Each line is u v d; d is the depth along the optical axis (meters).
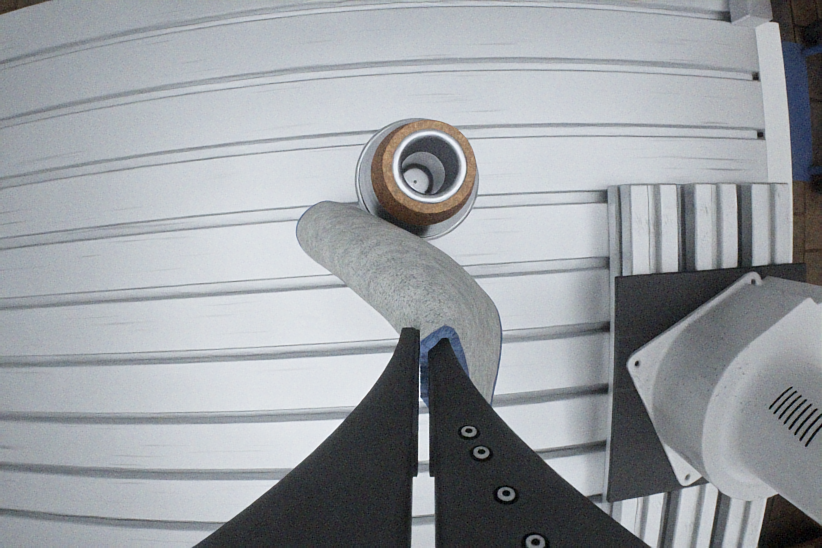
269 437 0.401
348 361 0.395
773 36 0.377
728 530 0.389
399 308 0.158
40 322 0.381
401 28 0.365
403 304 0.155
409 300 0.153
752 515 0.388
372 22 0.363
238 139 0.370
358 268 0.202
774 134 0.389
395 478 0.090
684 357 0.327
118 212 0.373
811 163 1.253
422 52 0.368
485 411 0.107
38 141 0.362
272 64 0.364
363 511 0.082
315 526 0.079
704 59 0.375
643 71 0.387
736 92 0.380
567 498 0.083
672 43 0.373
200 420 0.402
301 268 0.385
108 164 0.379
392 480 0.089
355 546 0.075
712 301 0.349
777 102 0.385
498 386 0.403
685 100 0.379
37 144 0.362
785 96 0.385
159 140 0.367
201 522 0.422
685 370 0.319
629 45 0.372
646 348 0.351
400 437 0.100
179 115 0.366
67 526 0.406
